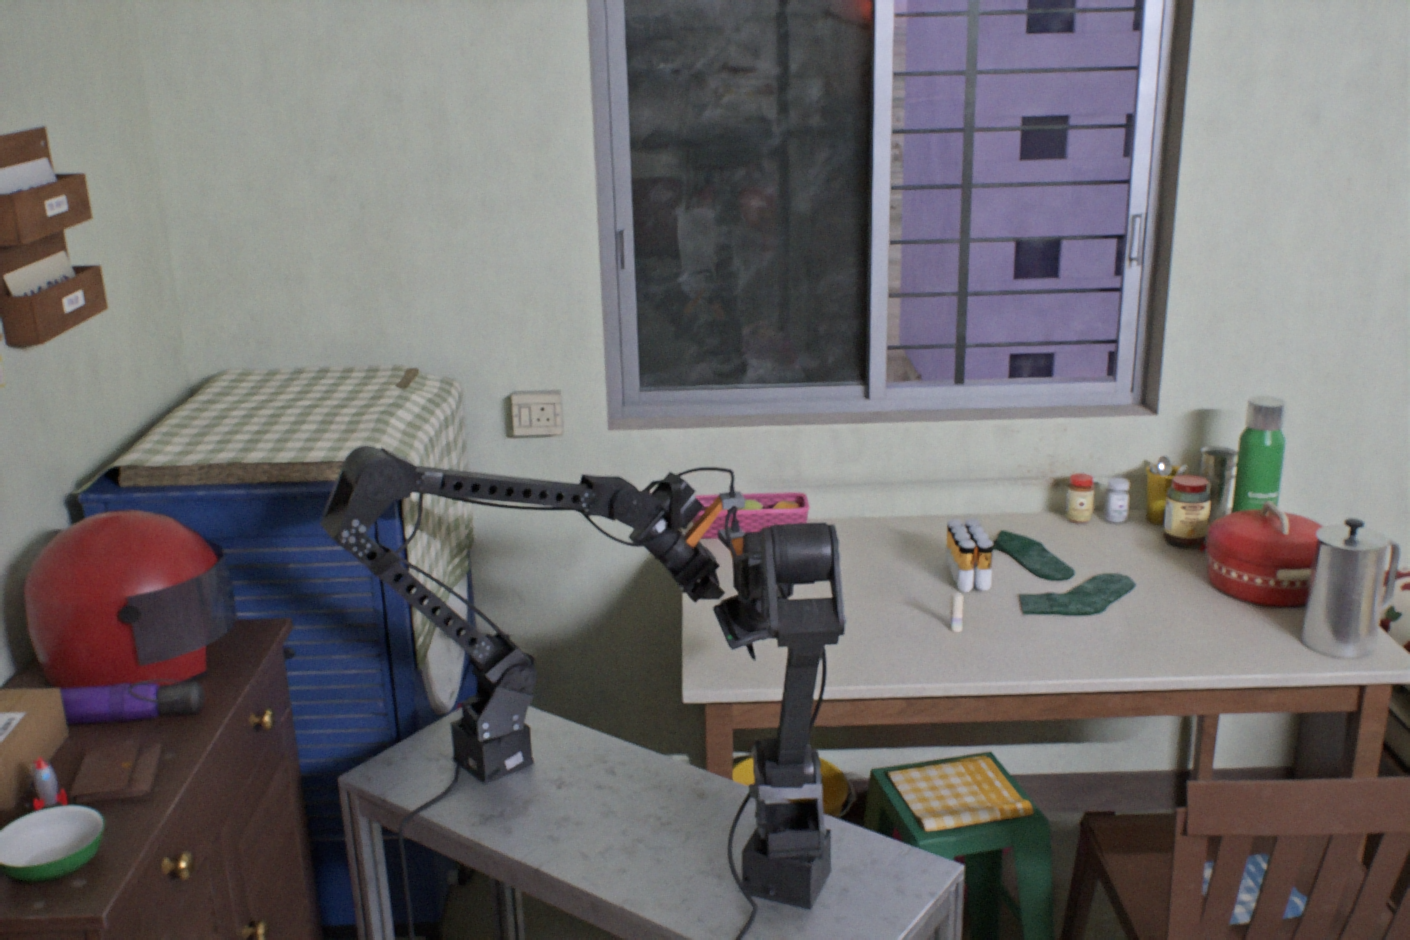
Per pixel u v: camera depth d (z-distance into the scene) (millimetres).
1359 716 2264
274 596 2252
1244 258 2748
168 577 1922
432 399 2580
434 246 2717
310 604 2251
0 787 1664
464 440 2784
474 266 2731
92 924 1479
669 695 3054
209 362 2788
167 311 2690
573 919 2832
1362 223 2728
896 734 3095
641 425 2877
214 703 1919
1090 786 3133
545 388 2816
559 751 2159
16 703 1782
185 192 2675
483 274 2737
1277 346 2809
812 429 2854
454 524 2643
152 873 1644
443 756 2153
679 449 2864
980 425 2856
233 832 1930
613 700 3056
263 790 2066
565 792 2047
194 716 1885
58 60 2252
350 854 2143
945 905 1827
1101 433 2865
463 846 1961
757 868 1785
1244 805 1826
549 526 2917
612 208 2781
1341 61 2625
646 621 2993
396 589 1950
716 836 1931
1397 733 2654
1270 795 1815
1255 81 2635
